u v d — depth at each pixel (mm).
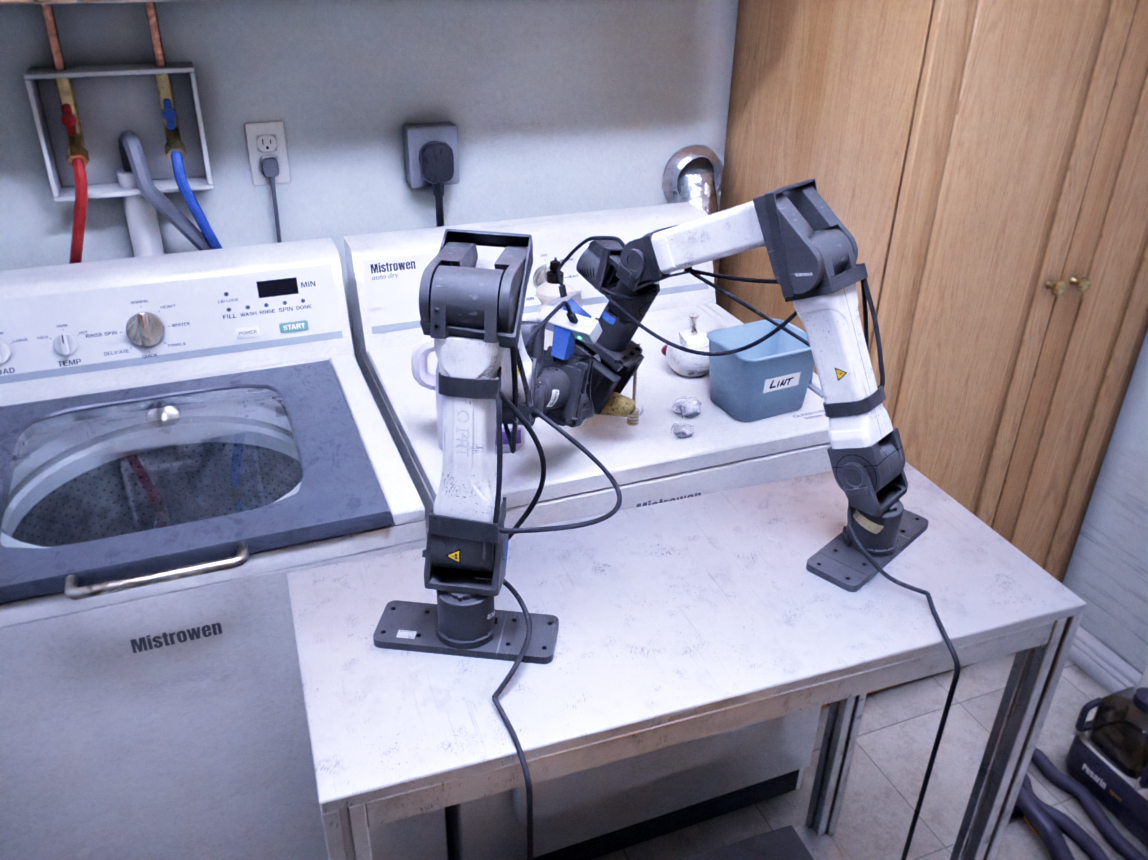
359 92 1779
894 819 1945
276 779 1417
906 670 1058
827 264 1079
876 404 1129
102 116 1635
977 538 1225
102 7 1569
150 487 1736
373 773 882
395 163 1864
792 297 1119
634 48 1936
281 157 1776
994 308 1808
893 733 2150
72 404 1527
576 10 1858
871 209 1688
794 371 1499
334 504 1282
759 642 1046
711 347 1528
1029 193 1707
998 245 1737
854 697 1576
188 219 1681
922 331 1766
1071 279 1844
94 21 1574
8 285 1537
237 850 1454
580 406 1308
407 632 1038
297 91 1739
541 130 1943
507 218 2003
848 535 1191
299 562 1259
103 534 1705
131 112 1649
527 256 960
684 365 1632
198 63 1659
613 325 1347
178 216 1656
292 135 1770
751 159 2023
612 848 1834
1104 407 2070
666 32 1945
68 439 1572
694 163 2106
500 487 951
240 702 1328
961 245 1704
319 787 867
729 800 1905
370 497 1298
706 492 1473
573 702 964
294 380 1614
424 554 1004
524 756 898
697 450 1438
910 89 1549
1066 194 1739
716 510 1275
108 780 1306
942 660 1072
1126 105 1694
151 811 1358
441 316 912
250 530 1226
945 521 1259
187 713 1303
